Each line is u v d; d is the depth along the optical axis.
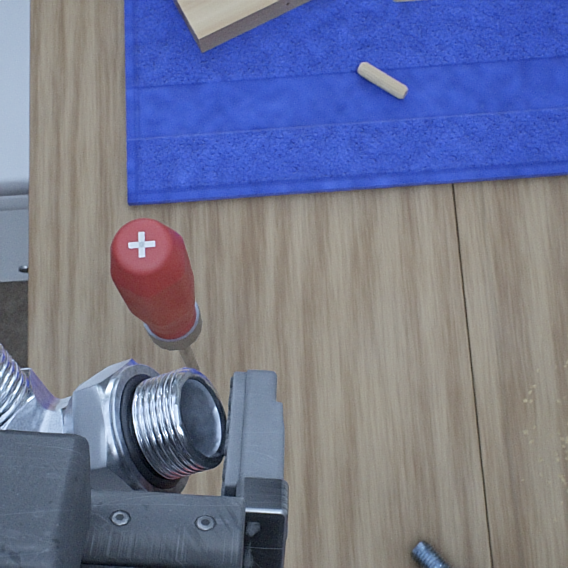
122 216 0.700
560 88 0.703
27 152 1.089
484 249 0.682
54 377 0.675
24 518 0.233
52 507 0.236
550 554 0.632
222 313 0.680
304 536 0.642
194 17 0.711
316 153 0.699
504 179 0.694
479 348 0.666
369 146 0.699
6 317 1.512
